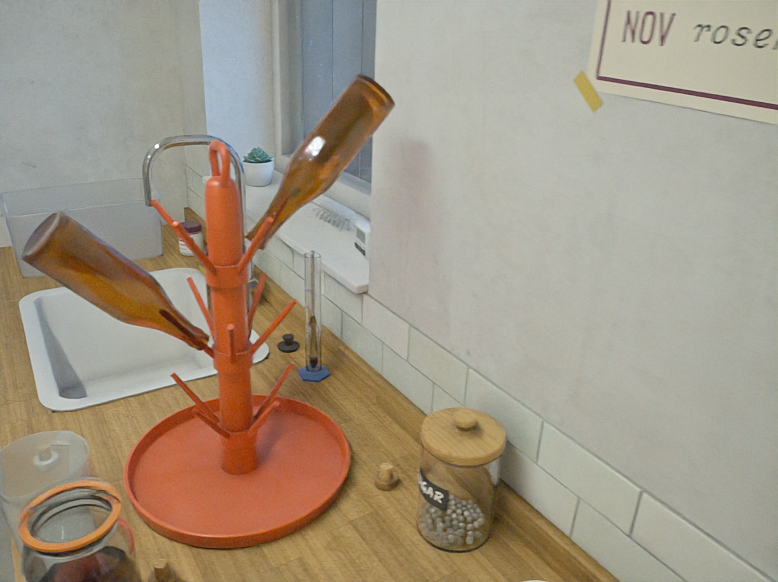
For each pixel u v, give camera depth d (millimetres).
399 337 1069
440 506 812
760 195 527
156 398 1145
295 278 1408
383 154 1018
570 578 790
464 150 846
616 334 687
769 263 531
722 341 582
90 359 1630
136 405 1123
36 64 1705
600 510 745
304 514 854
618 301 676
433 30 853
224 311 843
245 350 880
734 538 606
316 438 1042
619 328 682
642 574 706
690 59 555
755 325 552
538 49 704
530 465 840
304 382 1216
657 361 647
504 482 899
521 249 789
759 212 530
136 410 1109
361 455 1021
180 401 1140
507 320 837
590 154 671
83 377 1636
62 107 1779
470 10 784
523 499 868
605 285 687
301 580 789
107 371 1666
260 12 1739
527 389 828
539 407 815
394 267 1055
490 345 877
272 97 1846
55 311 1542
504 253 817
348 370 1230
